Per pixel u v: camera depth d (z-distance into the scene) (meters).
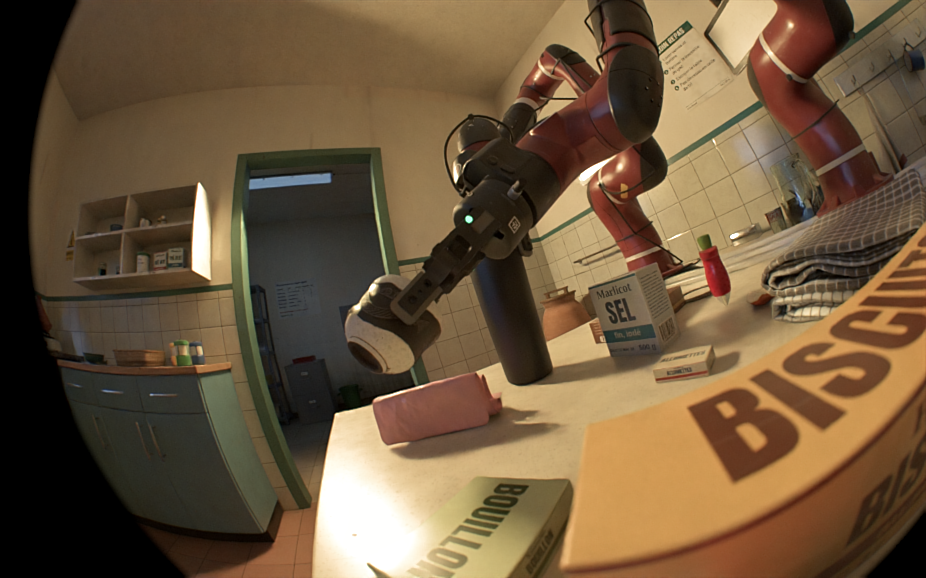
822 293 0.154
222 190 1.111
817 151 0.385
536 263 2.144
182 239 0.845
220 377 0.700
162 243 0.758
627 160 0.738
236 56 1.105
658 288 0.333
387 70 1.888
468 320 1.692
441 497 0.127
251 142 1.300
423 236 1.764
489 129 0.562
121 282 0.445
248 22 0.971
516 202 0.283
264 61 1.278
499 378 0.428
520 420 0.241
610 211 0.870
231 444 0.536
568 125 0.323
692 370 0.199
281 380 2.458
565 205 2.010
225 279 0.990
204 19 0.734
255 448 0.716
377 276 3.779
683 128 1.278
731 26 0.510
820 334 0.053
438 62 2.008
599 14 0.333
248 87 1.363
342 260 3.579
